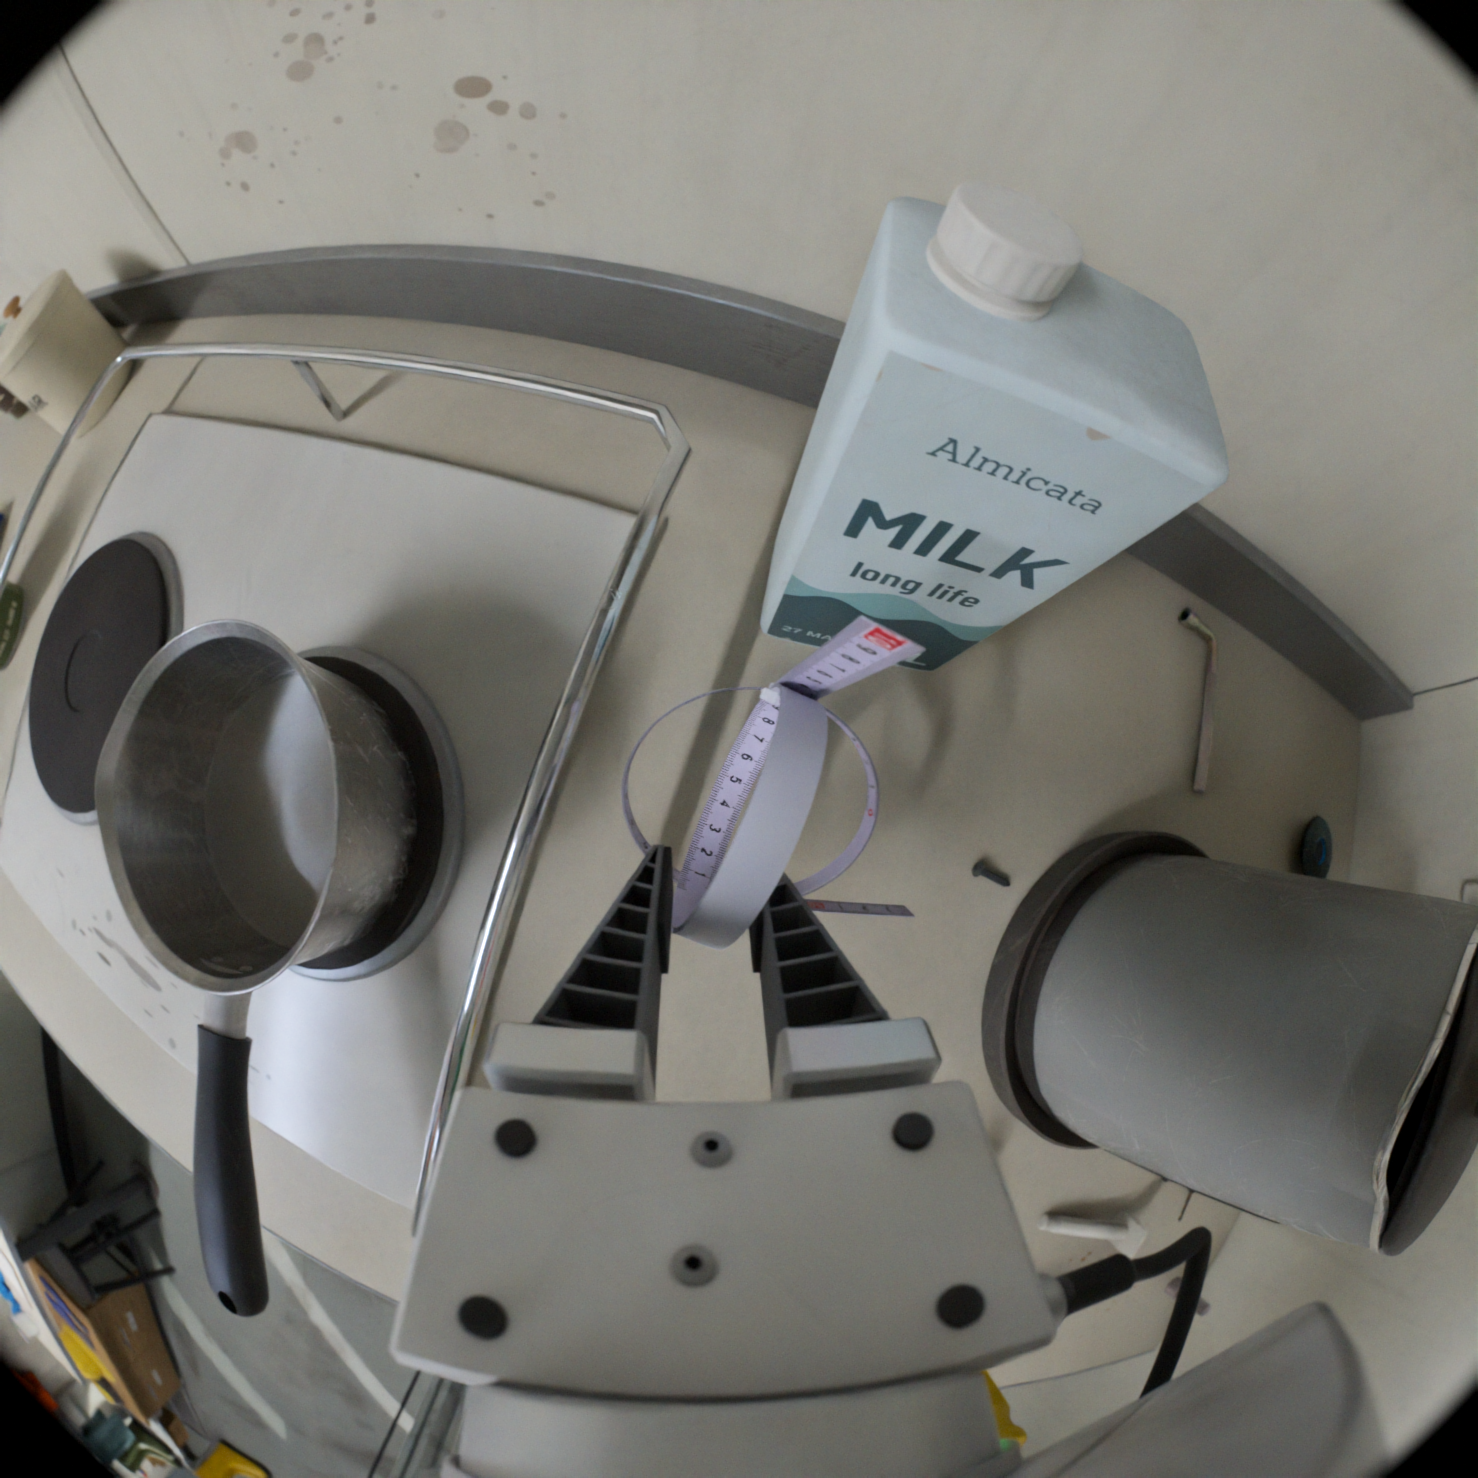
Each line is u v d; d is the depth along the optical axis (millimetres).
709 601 277
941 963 262
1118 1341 227
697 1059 244
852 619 233
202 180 141
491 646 250
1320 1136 84
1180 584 313
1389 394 122
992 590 182
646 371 295
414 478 258
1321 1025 103
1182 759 296
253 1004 208
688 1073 242
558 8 94
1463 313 60
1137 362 99
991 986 256
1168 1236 247
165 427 244
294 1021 210
